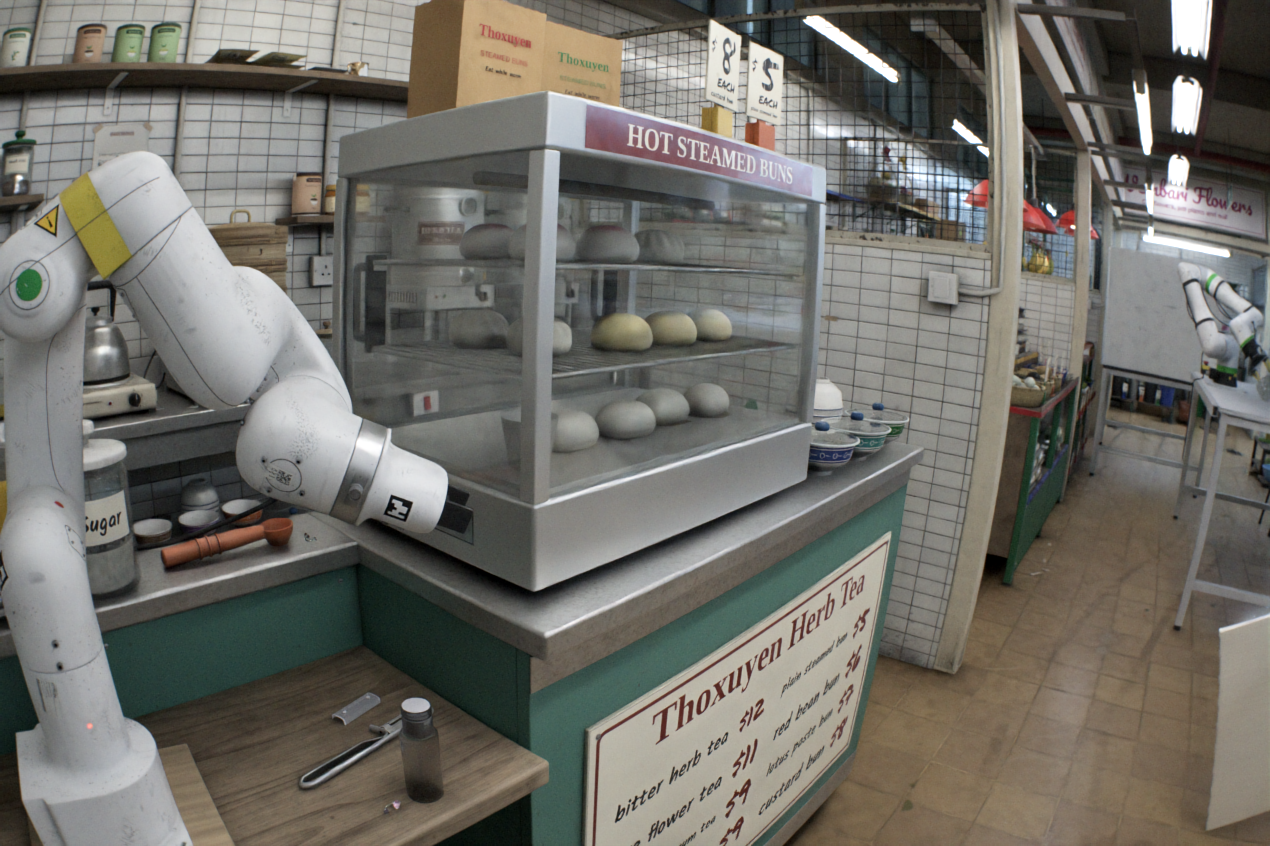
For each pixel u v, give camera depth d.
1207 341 2.805
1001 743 1.836
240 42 1.808
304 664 0.845
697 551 0.891
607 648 0.793
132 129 1.632
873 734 1.946
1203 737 1.648
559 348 0.839
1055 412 3.353
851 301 2.309
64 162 1.501
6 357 0.472
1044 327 4.028
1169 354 4.168
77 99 1.475
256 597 0.789
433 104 0.777
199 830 0.512
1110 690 2.025
